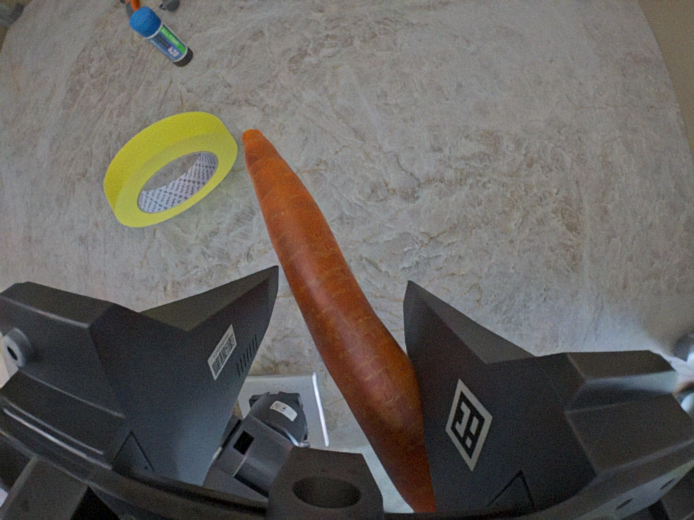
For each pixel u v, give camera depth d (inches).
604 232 11.27
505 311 11.81
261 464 7.21
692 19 6.57
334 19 11.17
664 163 10.69
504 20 10.71
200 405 2.48
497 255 11.65
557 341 11.78
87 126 12.12
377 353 3.52
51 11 11.64
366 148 11.60
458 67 11.09
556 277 11.57
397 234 11.80
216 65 11.59
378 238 11.85
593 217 11.25
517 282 11.69
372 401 3.36
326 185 11.79
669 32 8.66
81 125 12.14
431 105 11.31
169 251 12.35
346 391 3.56
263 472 7.12
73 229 12.59
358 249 11.92
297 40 11.34
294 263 3.99
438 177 11.54
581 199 11.23
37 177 12.53
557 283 11.59
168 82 11.75
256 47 11.44
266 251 12.11
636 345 11.55
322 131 11.63
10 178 12.69
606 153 10.95
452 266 11.78
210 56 11.56
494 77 11.03
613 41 10.29
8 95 12.30
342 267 4.02
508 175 11.37
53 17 11.68
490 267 11.70
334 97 11.49
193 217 12.17
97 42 11.72
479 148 11.35
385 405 3.31
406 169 11.58
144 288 12.56
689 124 9.91
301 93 11.53
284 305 12.25
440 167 11.50
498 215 11.52
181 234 12.26
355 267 11.98
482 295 11.81
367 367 3.46
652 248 11.13
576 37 10.49
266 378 12.17
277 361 12.46
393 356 3.57
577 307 11.61
